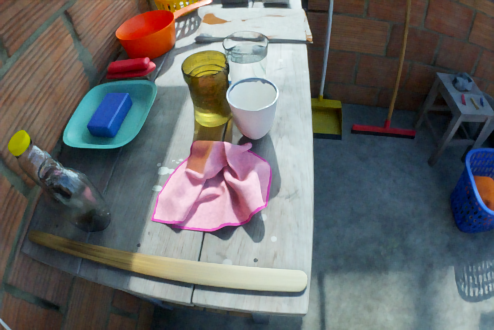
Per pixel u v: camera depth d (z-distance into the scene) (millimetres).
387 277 1042
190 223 426
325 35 1307
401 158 1383
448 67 1240
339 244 1167
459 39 1078
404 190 1273
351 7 1144
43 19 428
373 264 1089
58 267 395
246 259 388
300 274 360
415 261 1057
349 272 1087
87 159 522
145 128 551
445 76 1149
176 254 400
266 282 358
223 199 440
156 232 423
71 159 527
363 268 1086
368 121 1552
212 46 700
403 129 1422
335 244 1170
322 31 1294
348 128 1534
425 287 975
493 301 814
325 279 1086
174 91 607
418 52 1235
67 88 552
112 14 671
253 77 467
